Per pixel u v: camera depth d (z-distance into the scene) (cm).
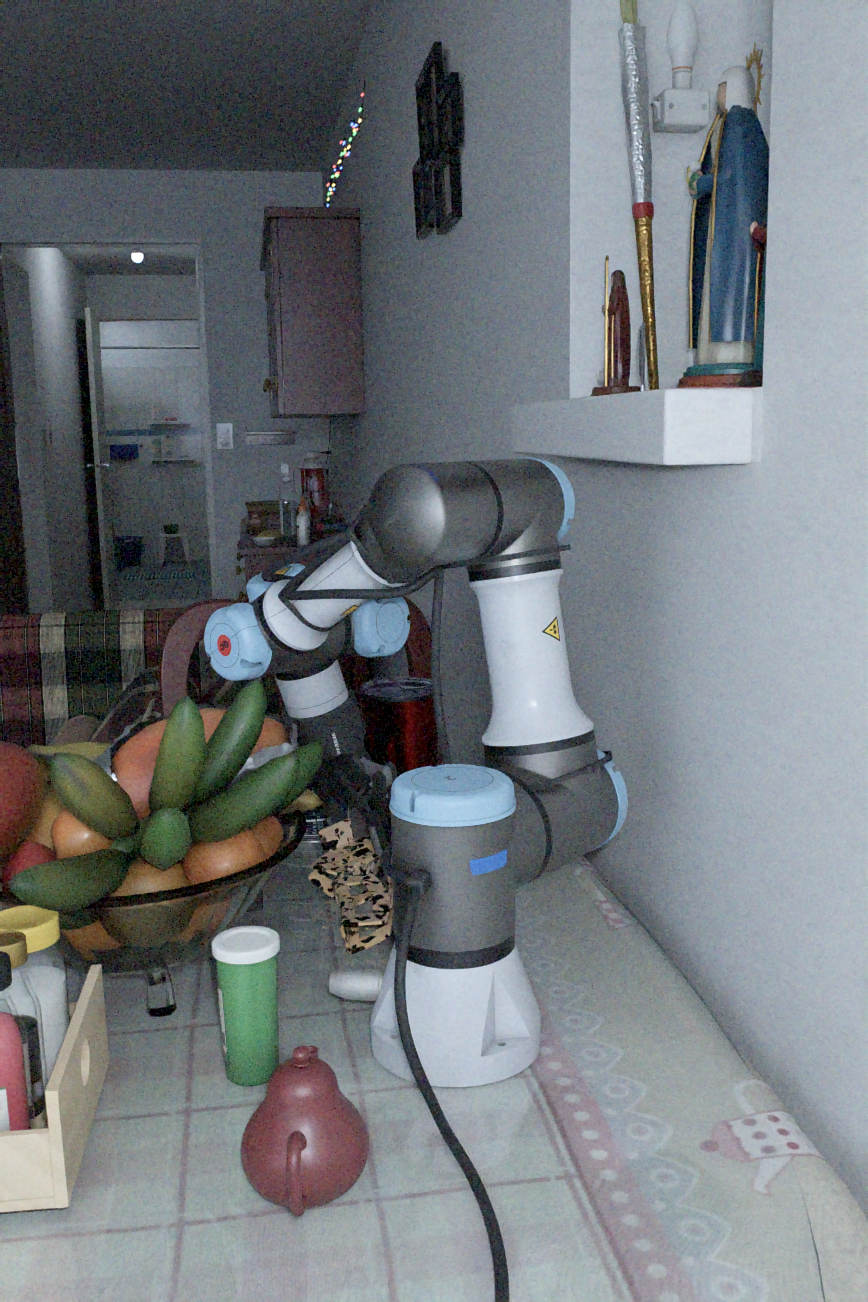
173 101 396.1
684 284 136.9
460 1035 81.9
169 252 729.4
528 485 89.2
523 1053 84.0
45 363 643.1
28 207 494.0
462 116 193.1
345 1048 88.6
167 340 1099.1
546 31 139.6
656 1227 68.1
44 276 651.2
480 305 185.7
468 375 198.3
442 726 91.3
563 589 143.9
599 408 102.5
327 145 462.2
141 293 832.8
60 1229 68.6
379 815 116.3
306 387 367.4
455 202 196.5
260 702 91.1
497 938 83.3
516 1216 69.3
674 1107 80.0
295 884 121.0
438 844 80.9
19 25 318.4
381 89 295.6
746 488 89.6
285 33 330.0
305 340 364.8
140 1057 87.7
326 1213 69.8
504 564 89.4
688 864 105.6
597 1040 89.2
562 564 143.9
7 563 488.8
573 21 129.5
